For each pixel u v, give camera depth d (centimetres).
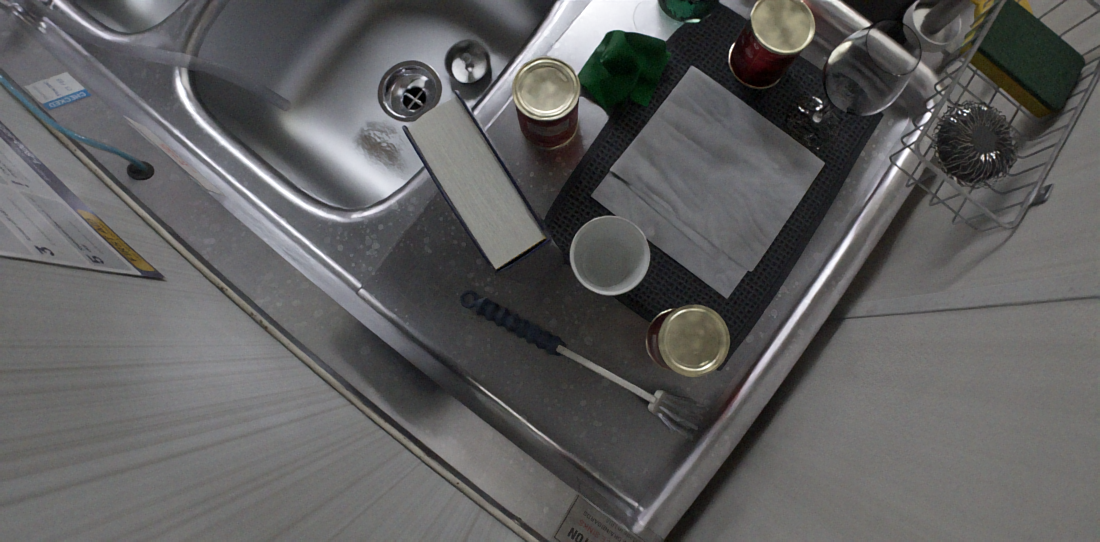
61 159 58.4
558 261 74.5
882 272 75.7
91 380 30.8
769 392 73.7
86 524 22.0
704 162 80.8
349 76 117.7
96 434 27.3
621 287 74.0
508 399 79.5
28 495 21.0
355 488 43.0
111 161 66.3
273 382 49.8
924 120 76.4
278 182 86.3
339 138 116.3
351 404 58.9
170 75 88.3
